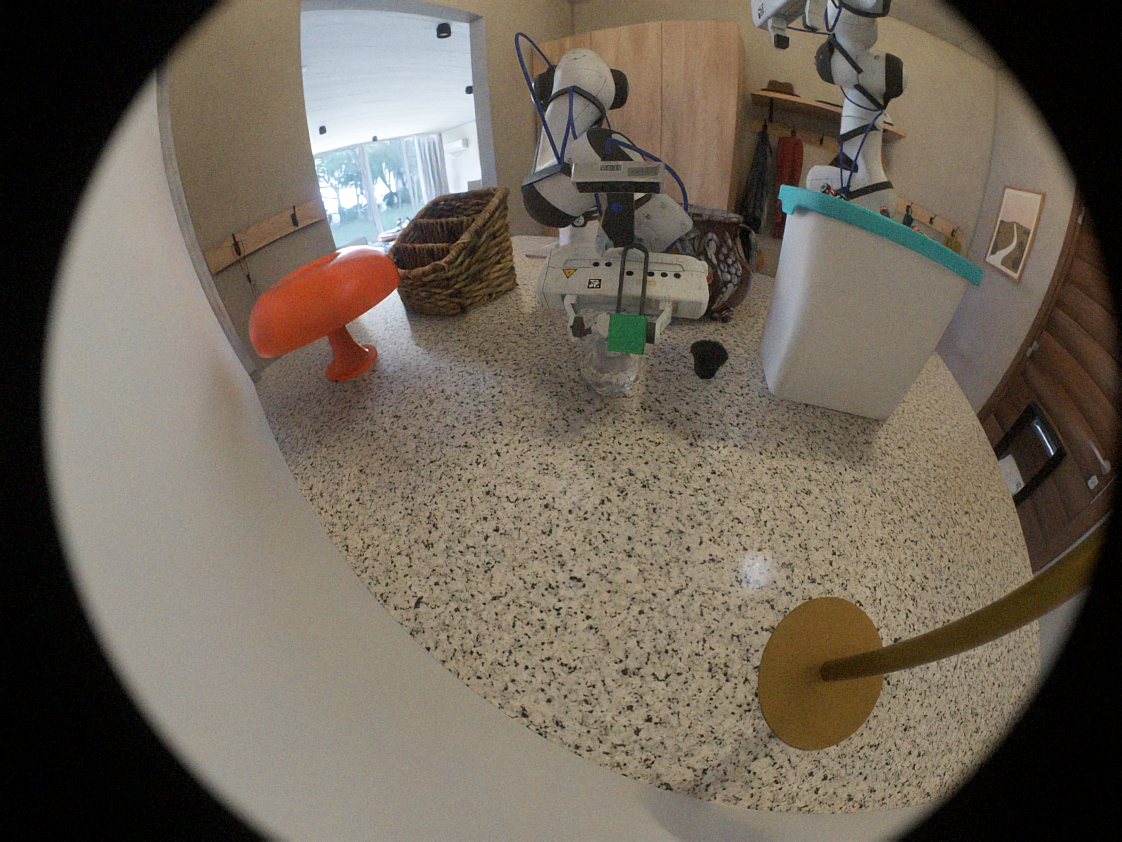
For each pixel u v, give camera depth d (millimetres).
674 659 193
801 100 989
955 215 872
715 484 322
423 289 614
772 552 255
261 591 73
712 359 426
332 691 59
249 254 689
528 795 62
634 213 319
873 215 201
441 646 199
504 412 418
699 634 207
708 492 315
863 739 87
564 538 284
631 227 303
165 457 54
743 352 519
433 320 648
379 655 121
